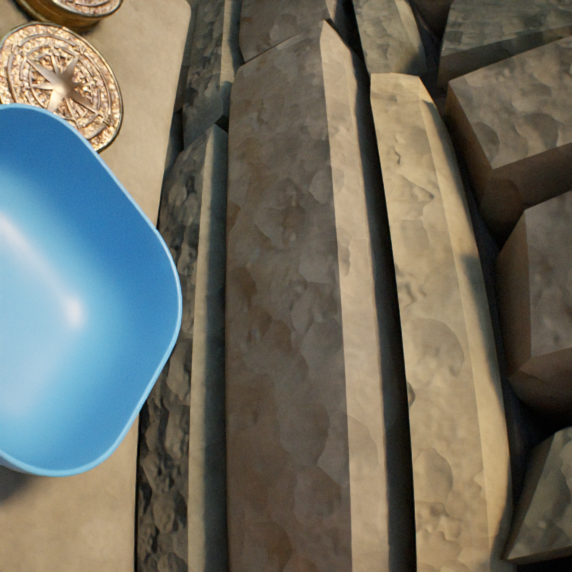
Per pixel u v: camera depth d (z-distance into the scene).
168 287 0.193
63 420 0.171
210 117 0.340
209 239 0.285
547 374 0.181
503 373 0.199
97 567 0.177
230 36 0.369
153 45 0.297
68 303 0.197
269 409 0.217
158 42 0.302
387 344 0.212
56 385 0.180
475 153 0.227
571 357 0.172
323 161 0.244
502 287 0.211
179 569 0.213
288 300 0.230
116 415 0.163
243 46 0.351
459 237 0.211
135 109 0.270
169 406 0.252
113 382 0.180
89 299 0.202
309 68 0.275
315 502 0.188
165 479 0.237
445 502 0.168
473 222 0.230
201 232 0.285
